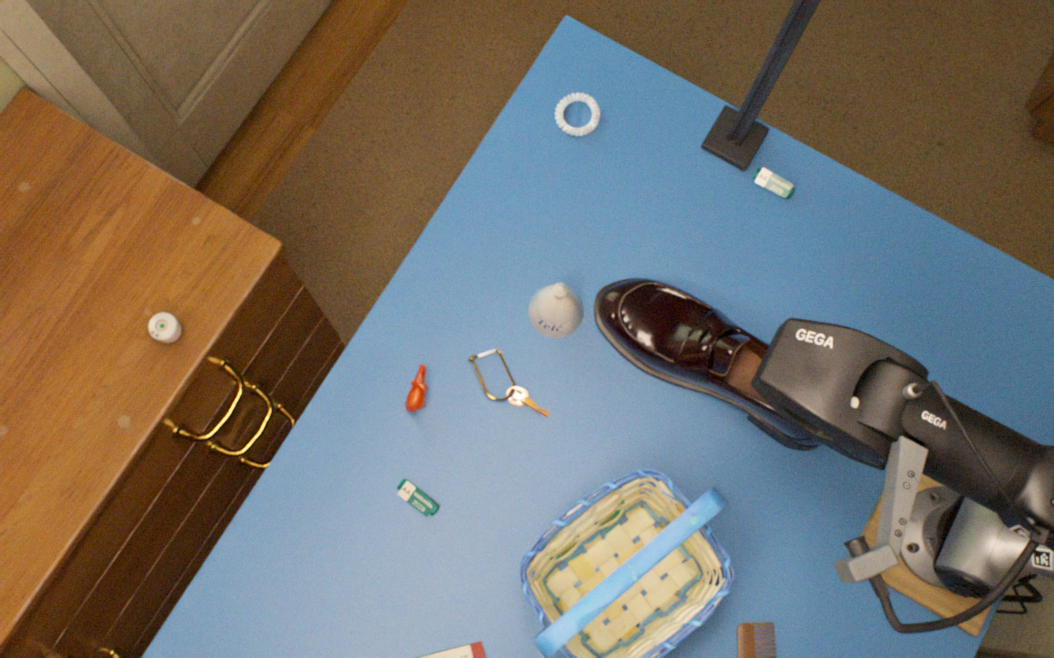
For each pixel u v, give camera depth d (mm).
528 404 1113
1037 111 1989
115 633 1417
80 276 1151
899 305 1147
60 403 1117
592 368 1127
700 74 2095
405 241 2005
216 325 1139
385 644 1056
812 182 1181
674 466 1102
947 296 1150
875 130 2069
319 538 1081
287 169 2038
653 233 1164
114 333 1136
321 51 2096
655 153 1187
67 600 1190
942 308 1147
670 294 1101
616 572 852
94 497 1094
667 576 1066
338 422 1110
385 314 1139
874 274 1155
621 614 1060
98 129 1382
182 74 1789
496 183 1177
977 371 1130
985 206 2033
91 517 1093
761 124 1184
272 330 1327
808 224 1169
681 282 1151
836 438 804
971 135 2069
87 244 1160
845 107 2081
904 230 1168
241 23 1875
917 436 775
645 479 1009
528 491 1095
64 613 1203
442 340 1133
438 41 2107
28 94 1203
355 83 2083
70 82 1276
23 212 1169
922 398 780
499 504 1091
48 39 1198
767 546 1083
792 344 809
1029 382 1128
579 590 1068
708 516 858
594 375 1125
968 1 2140
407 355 1128
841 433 785
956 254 1162
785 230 1167
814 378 792
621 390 1121
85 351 1131
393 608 1065
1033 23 2130
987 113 2080
